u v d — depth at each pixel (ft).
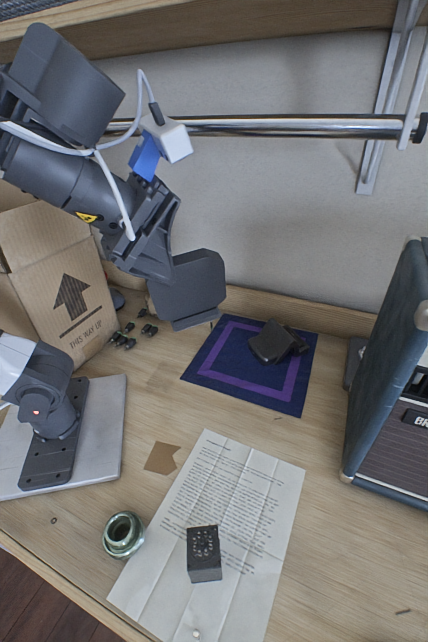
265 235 2.057
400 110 1.391
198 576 0.970
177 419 1.614
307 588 1.020
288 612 0.970
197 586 1.033
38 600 3.112
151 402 1.711
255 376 1.848
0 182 1.939
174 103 1.804
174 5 0.929
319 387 1.768
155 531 1.179
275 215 1.948
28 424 1.561
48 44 0.644
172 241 2.423
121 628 0.946
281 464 1.392
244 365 1.928
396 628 0.924
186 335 2.204
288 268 2.128
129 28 1.170
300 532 1.164
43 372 1.237
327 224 1.842
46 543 1.149
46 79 0.670
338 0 0.910
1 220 1.268
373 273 1.894
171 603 0.996
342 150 1.586
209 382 1.818
